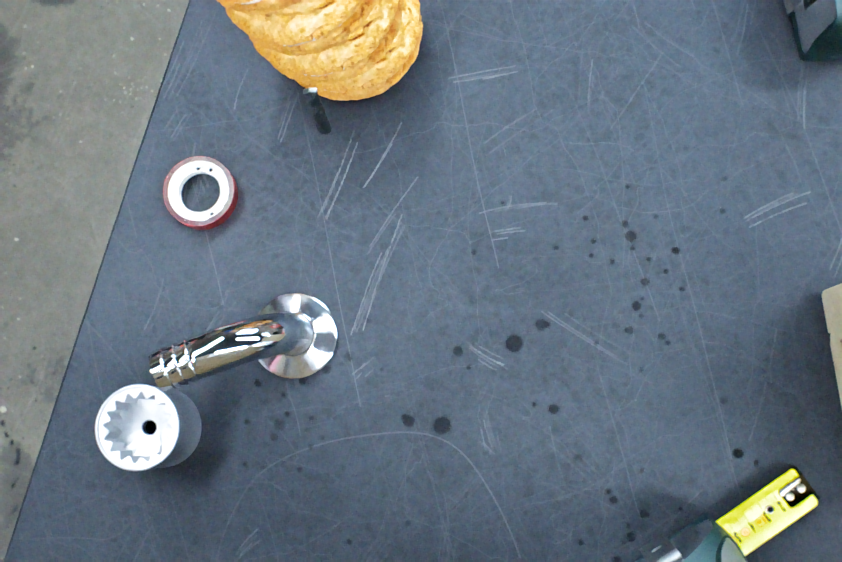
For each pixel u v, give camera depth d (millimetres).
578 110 609
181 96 620
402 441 582
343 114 614
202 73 622
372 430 584
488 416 582
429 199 604
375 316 594
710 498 570
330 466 581
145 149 616
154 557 577
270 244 603
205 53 624
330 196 607
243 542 577
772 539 565
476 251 598
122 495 583
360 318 594
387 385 587
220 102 619
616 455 576
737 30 613
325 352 586
